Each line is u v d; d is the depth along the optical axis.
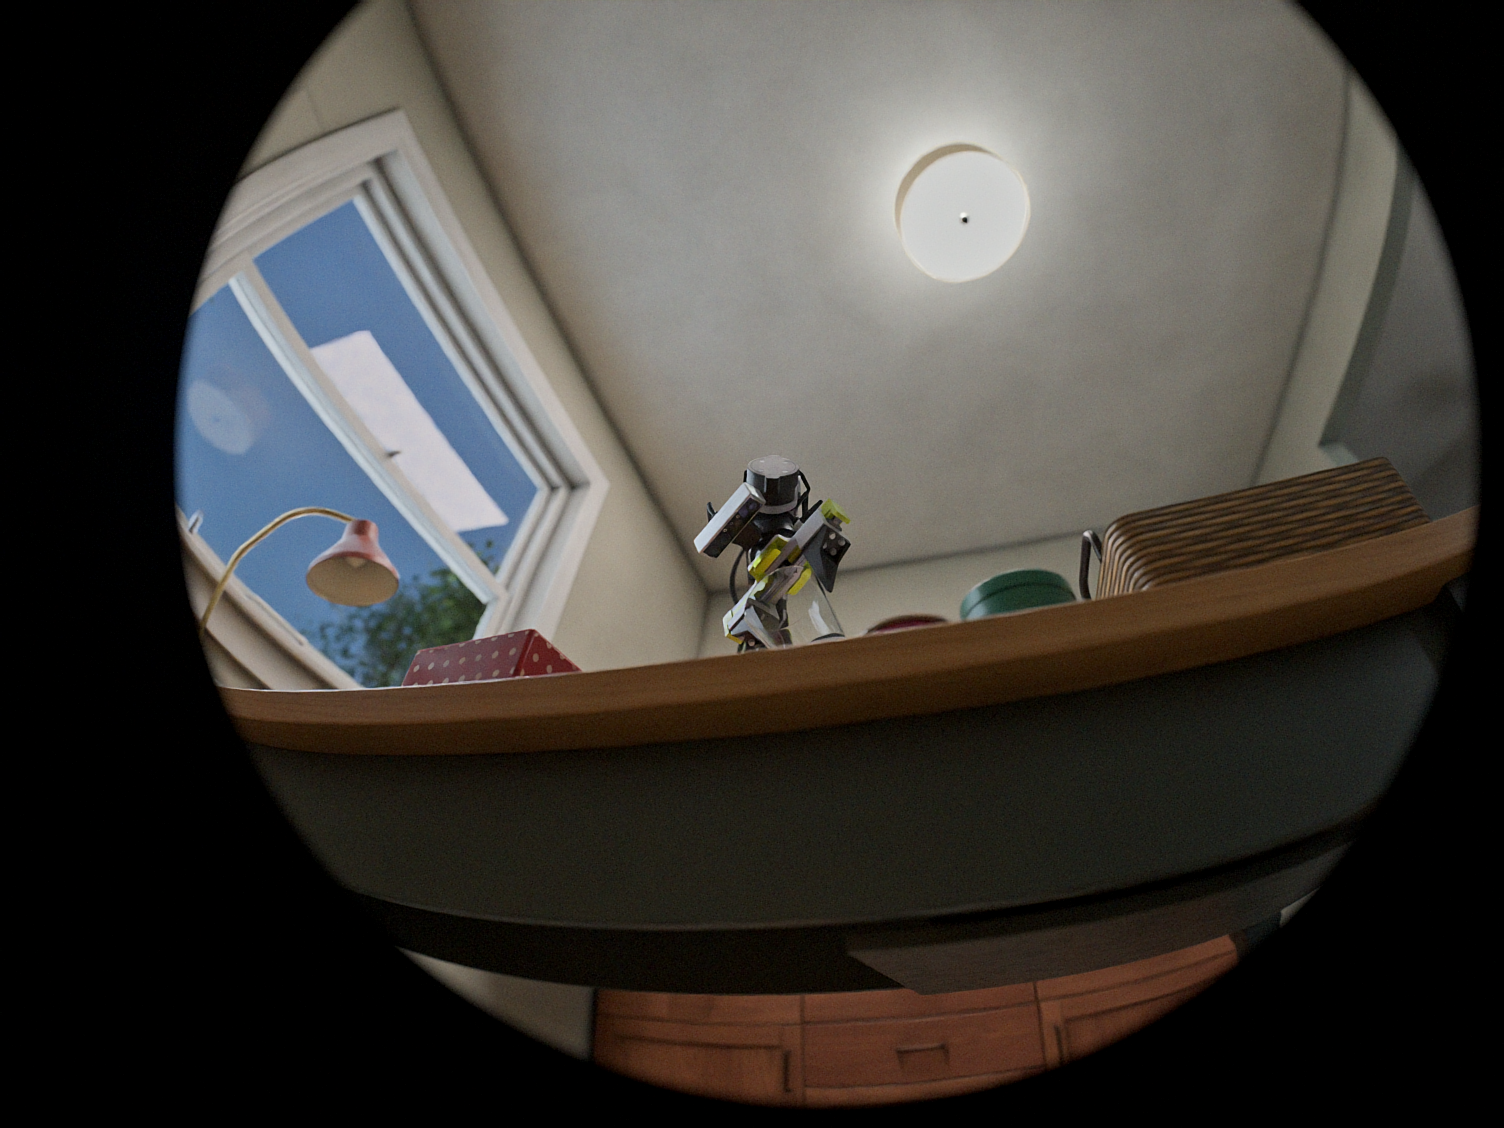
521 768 0.358
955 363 2.173
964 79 1.559
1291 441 2.304
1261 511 0.389
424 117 1.406
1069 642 0.302
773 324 2.046
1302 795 0.251
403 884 0.303
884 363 2.164
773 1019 1.270
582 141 1.629
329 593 0.797
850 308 2.015
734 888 0.283
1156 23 1.447
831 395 2.250
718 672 0.333
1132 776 0.284
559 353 1.983
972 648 0.312
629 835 0.314
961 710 0.335
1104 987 1.174
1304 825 0.240
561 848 0.313
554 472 1.957
